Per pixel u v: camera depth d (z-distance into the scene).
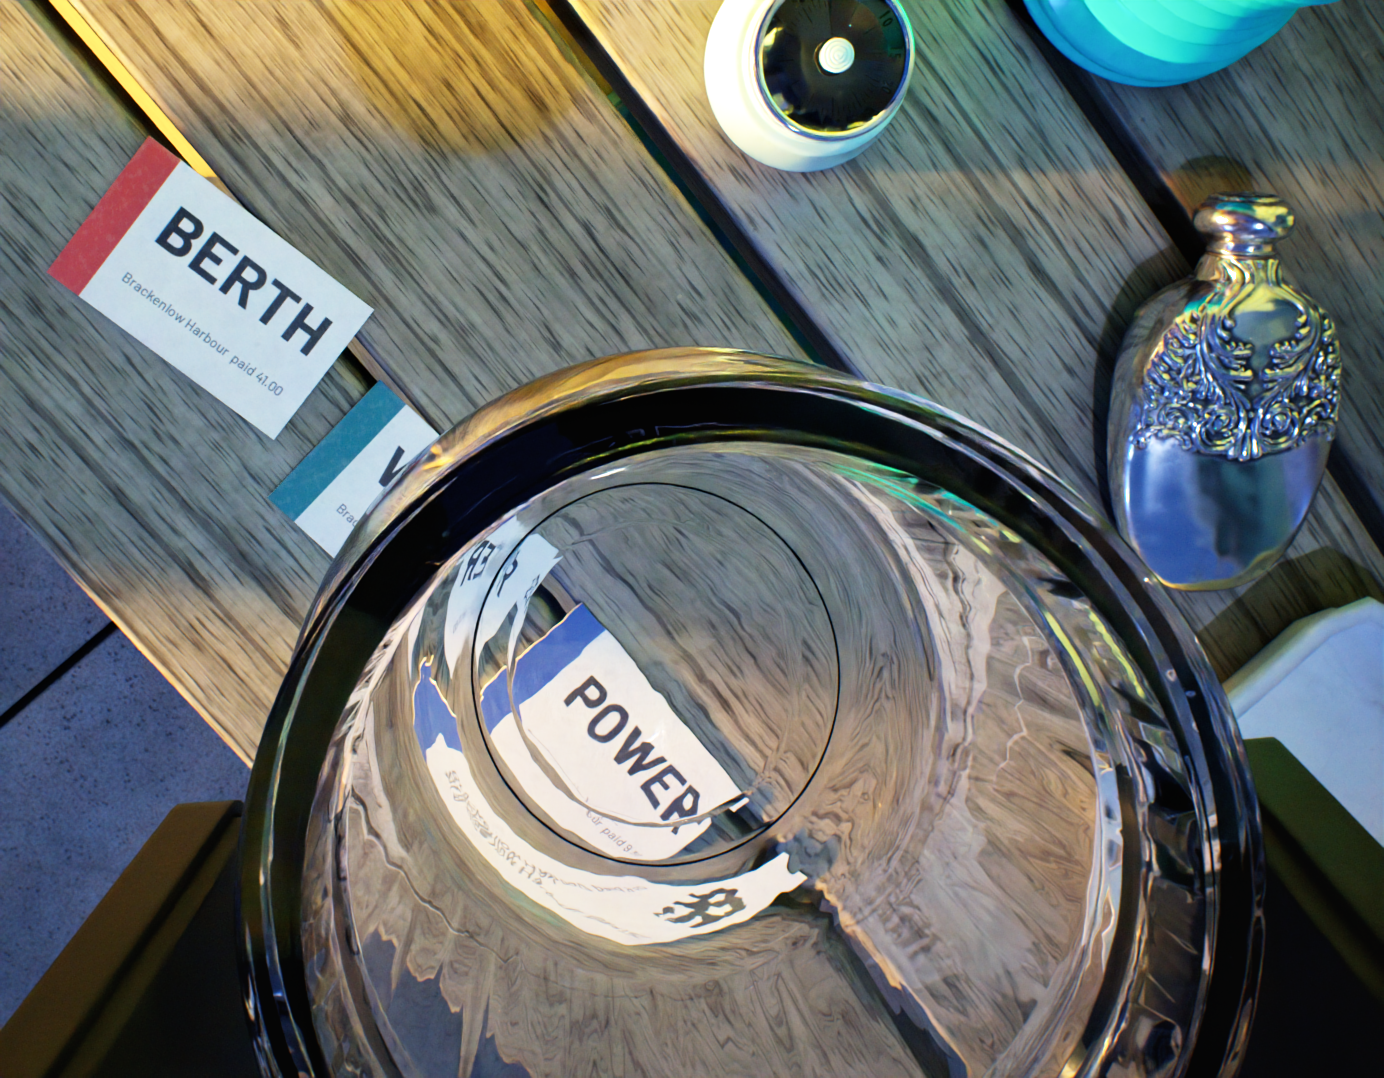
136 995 0.086
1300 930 0.080
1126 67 0.433
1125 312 0.463
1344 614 0.455
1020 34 0.446
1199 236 0.464
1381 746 0.495
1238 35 0.409
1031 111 0.450
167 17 0.421
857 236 0.450
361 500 0.447
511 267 0.442
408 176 0.434
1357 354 0.473
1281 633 0.480
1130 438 0.445
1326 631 0.455
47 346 0.432
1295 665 0.456
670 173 0.992
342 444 0.444
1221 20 0.397
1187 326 0.430
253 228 0.431
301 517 0.446
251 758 0.458
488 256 0.440
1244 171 0.459
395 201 0.435
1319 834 0.085
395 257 0.438
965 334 0.459
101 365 0.434
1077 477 0.470
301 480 0.444
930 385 0.460
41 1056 0.078
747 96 0.422
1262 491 0.449
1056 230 0.456
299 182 0.431
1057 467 0.469
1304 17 0.453
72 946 0.090
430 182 0.435
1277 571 0.482
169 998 0.090
